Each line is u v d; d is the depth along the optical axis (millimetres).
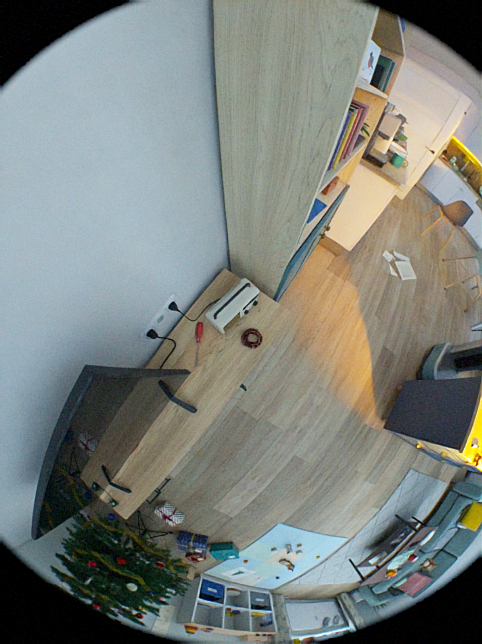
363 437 1127
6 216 93
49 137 80
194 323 862
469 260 1778
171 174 348
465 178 1248
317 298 1432
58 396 361
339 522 868
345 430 1150
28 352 230
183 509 920
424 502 787
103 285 382
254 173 404
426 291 1511
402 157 655
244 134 306
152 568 300
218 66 148
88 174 189
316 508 942
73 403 186
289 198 418
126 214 324
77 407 190
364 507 903
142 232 400
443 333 1382
